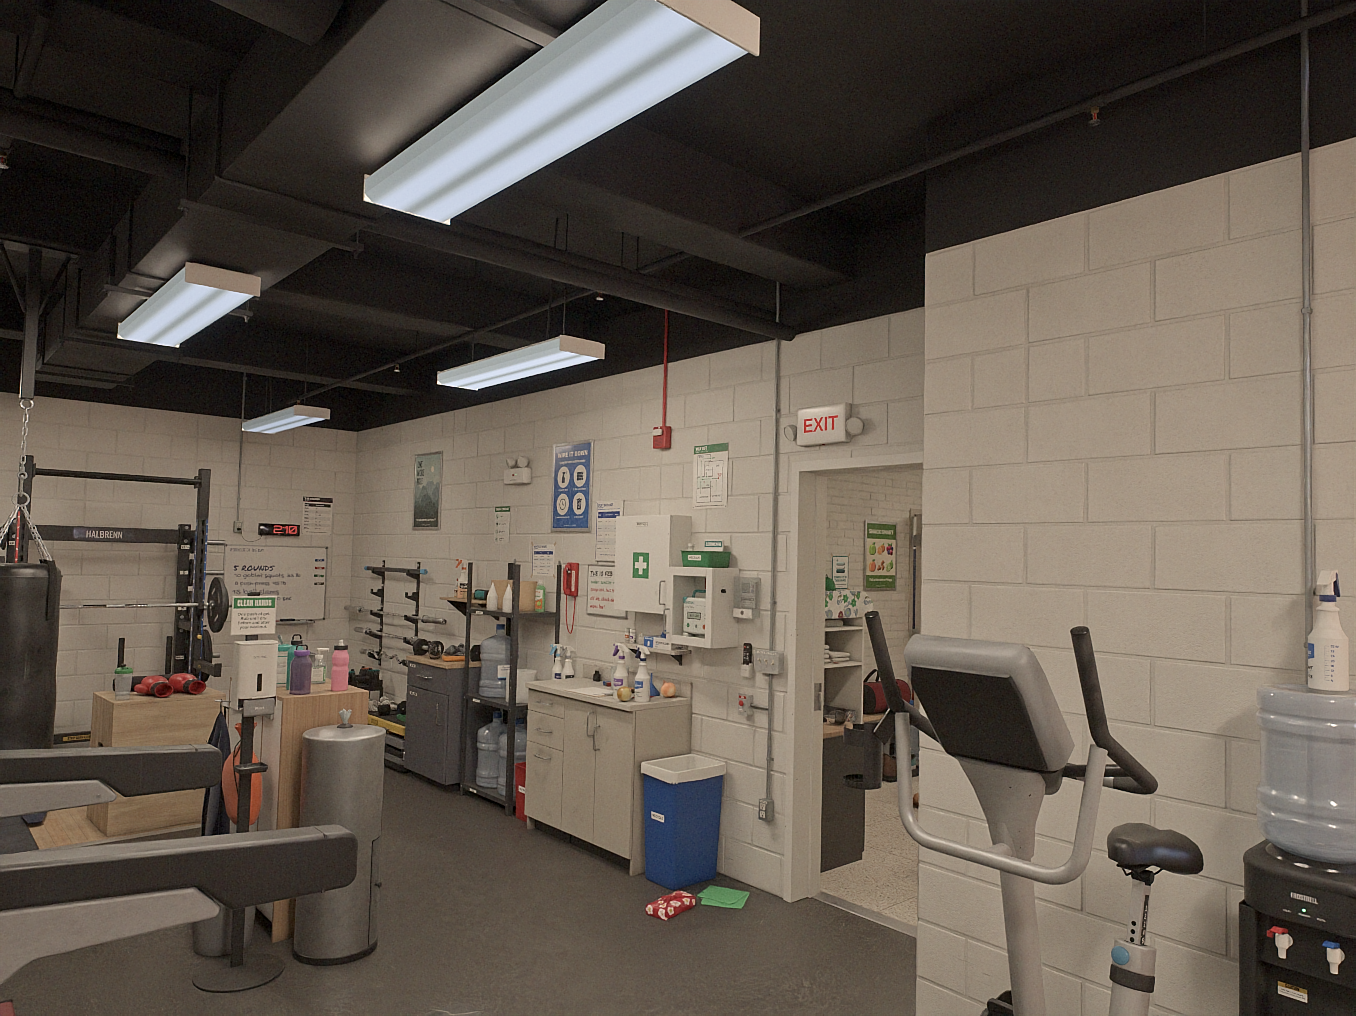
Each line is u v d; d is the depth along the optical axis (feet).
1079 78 9.761
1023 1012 6.360
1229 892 8.323
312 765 12.244
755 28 5.516
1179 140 8.963
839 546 24.863
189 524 25.158
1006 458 10.180
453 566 23.953
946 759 10.556
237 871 5.273
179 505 25.893
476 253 11.348
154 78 8.684
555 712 17.607
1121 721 9.116
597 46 5.497
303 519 28.148
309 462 28.314
